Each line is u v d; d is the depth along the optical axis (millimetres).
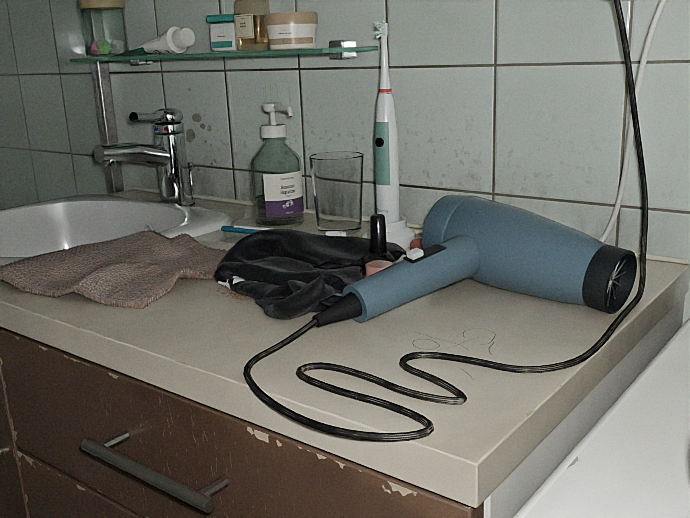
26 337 737
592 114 793
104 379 658
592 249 632
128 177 1334
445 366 550
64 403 716
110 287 744
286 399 510
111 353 636
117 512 704
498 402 492
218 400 558
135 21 1217
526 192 862
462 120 891
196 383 570
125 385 639
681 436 369
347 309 624
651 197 776
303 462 518
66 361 693
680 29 720
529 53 820
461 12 858
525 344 584
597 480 335
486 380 525
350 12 952
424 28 892
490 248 676
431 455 441
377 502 482
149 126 1262
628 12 746
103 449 625
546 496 325
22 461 810
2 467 848
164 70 1203
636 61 753
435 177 934
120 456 612
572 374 529
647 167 771
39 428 764
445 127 908
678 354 463
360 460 479
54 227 1181
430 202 948
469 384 520
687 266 761
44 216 1172
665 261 779
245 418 543
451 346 586
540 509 316
